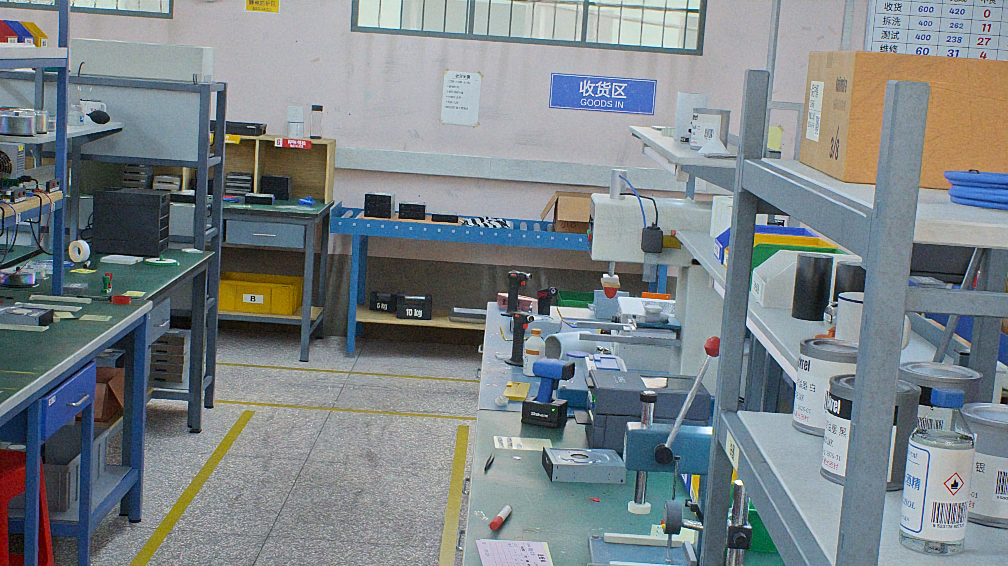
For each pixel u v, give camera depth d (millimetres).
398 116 8816
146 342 5289
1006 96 1747
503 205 8887
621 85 8774
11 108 6306
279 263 8944
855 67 1751
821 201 1601
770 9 8707
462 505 5847
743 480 1962
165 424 6737
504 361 4754
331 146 8576
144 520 5409
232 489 5848
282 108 8815
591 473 3471
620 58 8755
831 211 1549
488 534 3054
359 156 8806
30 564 4152
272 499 5757
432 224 8304
